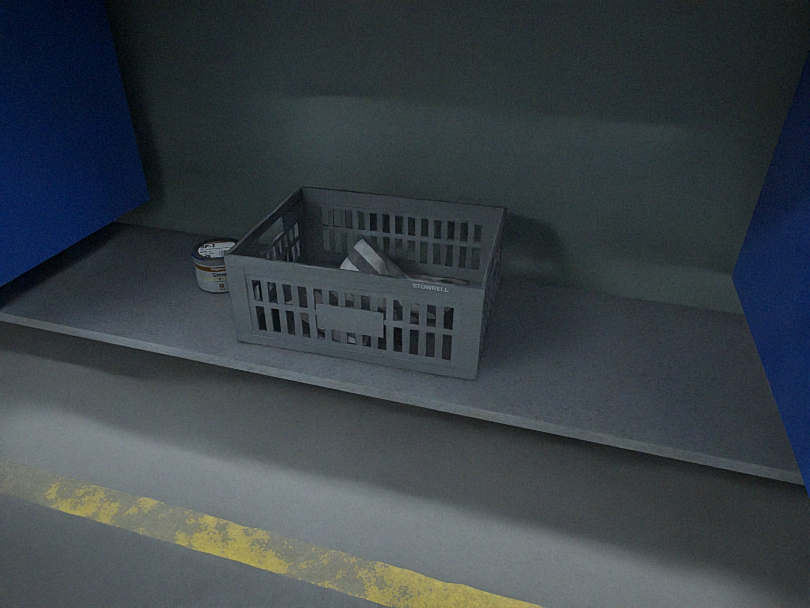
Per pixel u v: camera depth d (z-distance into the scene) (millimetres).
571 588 848
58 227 1100
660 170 1099
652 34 994
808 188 772
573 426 843
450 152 1196
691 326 1058
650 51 1007
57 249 1105
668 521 945
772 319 822
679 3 961
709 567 877
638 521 945
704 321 1072
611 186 1139
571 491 995
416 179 1247
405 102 1171
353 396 1194
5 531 923
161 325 1051
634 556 892
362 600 831
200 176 1400
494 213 1084
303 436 1099
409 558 887
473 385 917
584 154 1124
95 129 1148
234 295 950
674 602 831
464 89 1126
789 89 978
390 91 1169
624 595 840
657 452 820
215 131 1327
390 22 1103
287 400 1183
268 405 1170
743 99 1004
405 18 1092
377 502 973
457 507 966
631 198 1140
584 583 855
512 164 1173
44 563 877
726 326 1058
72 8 1055
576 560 886
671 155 1081
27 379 1233
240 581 854
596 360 972
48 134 1048
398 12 1090
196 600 830
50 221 1080
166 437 1095
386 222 1320
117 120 1199
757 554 896
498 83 1103
